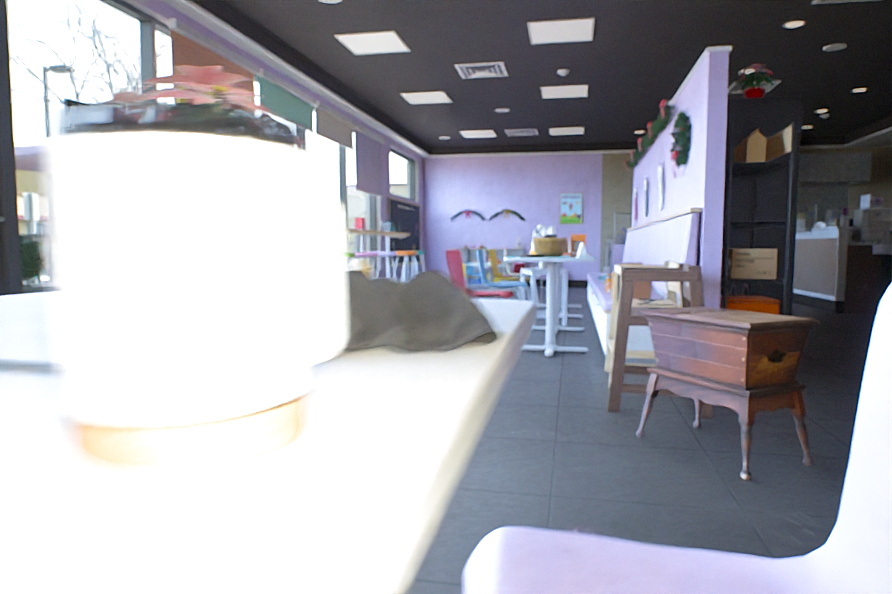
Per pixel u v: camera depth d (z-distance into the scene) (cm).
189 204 20.0
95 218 19.9
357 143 907.6
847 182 1176.3
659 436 273.6
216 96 66.4
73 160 20.0
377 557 15.8
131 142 19.5
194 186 20.0
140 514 17.3
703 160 409.4
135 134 19.5
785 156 478.8
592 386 372.1
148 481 19.7
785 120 476.7
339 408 28.7
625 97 872.4
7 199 359.7
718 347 234.6
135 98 66.9
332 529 16.4
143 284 19.9
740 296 445.3
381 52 669.7
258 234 21.4
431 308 50.0
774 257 410.6
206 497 18.5
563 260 454.5
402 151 1164.3
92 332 20.3
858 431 69.5
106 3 443.7
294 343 23.3
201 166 20.0
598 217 1270.0
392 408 28.8
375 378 35.3
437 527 184.2
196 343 20.4
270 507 17.8
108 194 19.7
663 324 258.8
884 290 670.5
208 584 13.7
